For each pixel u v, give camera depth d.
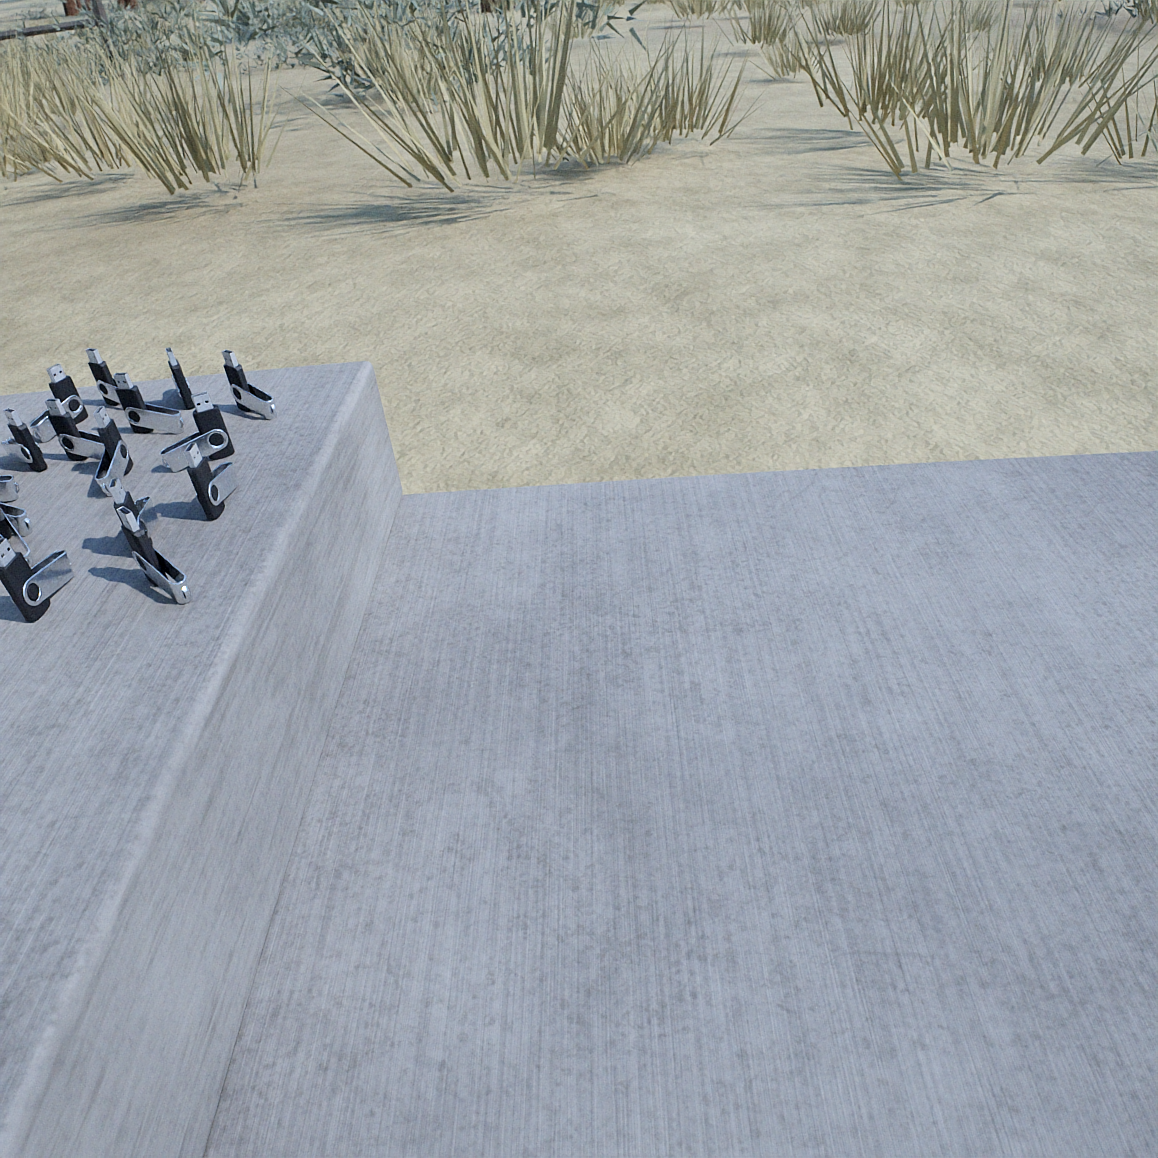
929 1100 0.375
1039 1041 0.390
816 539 0.731
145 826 0.357
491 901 0.478
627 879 0.483
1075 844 0.474
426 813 0.531
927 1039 0.397
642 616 0.668
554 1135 0.378
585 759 0.557
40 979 0.300
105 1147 0.303
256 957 0.448
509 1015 0.425
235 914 0.428
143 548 0.477
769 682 0.599
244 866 0.443
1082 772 0.513
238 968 0.426
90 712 0.414
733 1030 0.410
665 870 0.486
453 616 0.686
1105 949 0.423
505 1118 0.385
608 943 0.452
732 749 0.553
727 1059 0.399
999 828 0.487
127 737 0.398
